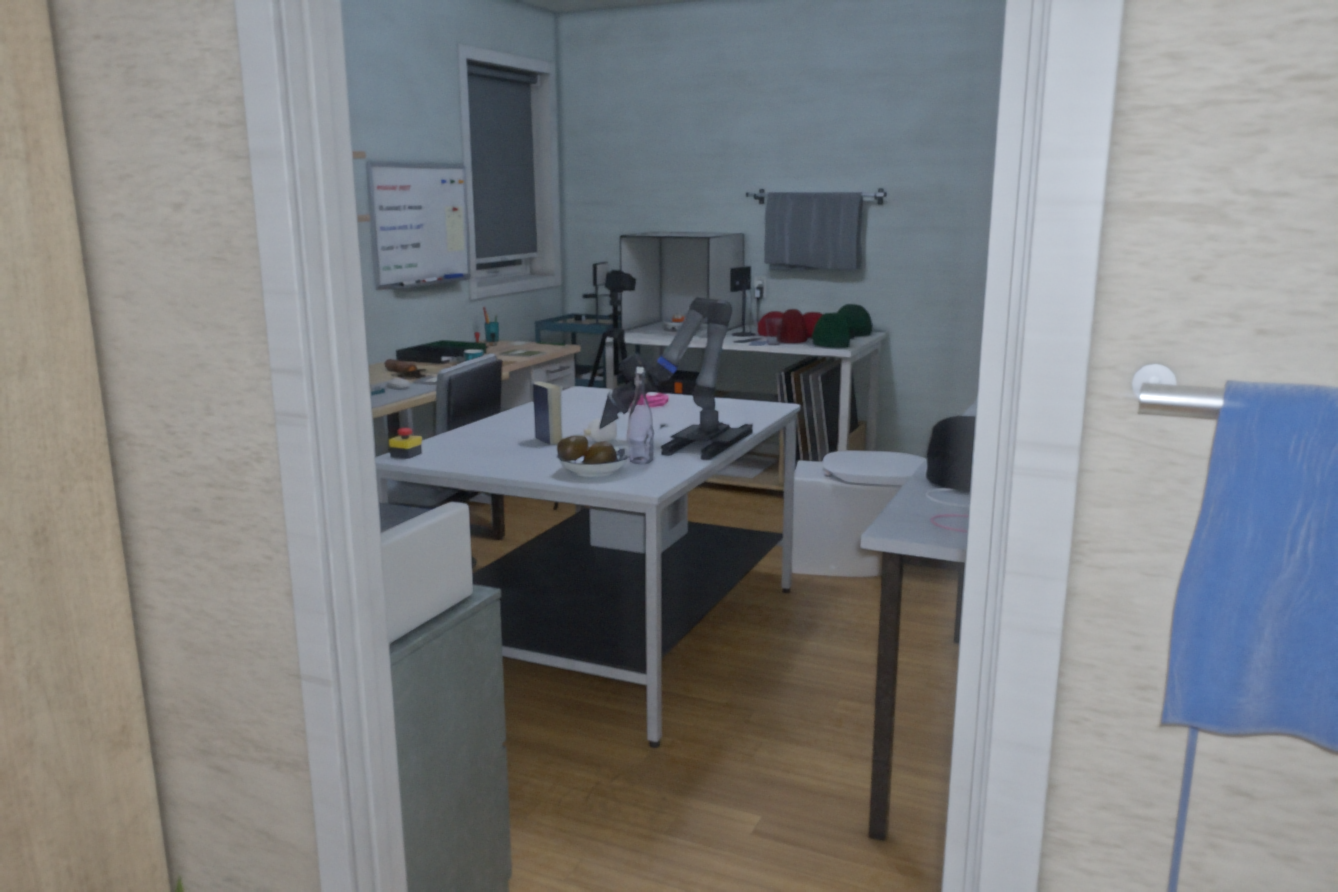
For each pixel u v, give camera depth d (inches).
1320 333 34.17
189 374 56.57
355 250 54.58
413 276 192.45
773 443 230.06
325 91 50.86
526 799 102.84
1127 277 36.20
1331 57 32.39
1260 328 34.86
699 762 109.36
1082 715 40.32
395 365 173.42
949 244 204.89
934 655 134.18
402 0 182.76
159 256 55.51
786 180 215.59
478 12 203.12
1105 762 40.36
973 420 102.27
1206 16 33.52
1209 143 34.27
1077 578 39.22
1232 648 33.60
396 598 71.02
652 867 92.46
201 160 52.75
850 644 137.51
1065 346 37.06
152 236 55.39
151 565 61.50
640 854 94.27
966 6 194.00
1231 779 38.53
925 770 107.69
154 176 54.35
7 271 53.77
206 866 65.87
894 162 205.75
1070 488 38.08
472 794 80.43
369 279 182.14
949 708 120.50
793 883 90.26
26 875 58.10
